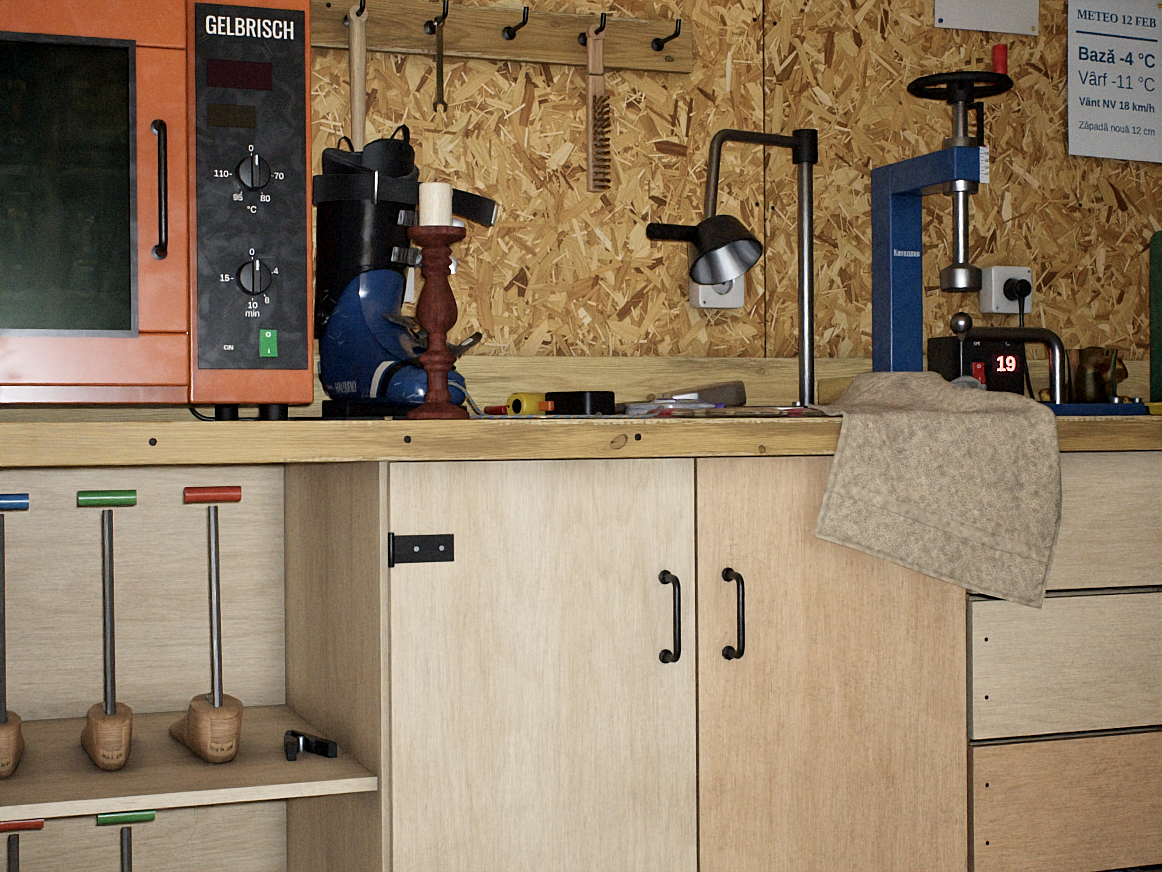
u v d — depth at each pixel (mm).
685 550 2105
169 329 1948
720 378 2789
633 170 2779
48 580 2426
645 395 2744
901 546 2158
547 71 2728
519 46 2689
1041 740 2294
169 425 1856
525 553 2033
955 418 2192
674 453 2062
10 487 2408
